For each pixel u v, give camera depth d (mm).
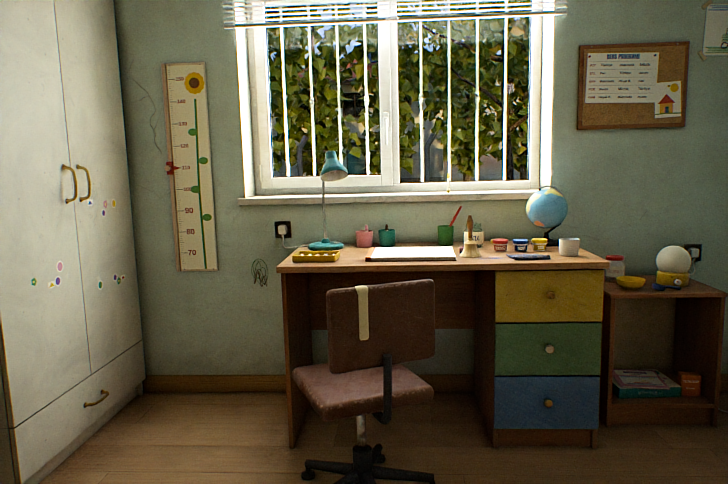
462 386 2670
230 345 2716
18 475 1823
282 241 2611
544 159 2606
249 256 2647
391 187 2749
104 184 2379
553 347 2025
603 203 2515
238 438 2274
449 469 2004
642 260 2541
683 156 2465
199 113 2549
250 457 2123
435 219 2570
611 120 2444
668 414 2286
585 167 2497
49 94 2012
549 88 2500
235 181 2599
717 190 2477
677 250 2289
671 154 2467
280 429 2342
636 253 2538
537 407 2089
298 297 2339
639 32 2402
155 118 2579
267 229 2623
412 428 2321
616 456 2062
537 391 2080
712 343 2253
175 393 2746
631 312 2564
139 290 2704
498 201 2541
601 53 2407
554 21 2416
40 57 1965
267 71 2707
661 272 2329
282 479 1969
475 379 2608
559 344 2049
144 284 2698
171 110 2555
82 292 2200
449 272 2539
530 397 2085
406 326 1594
